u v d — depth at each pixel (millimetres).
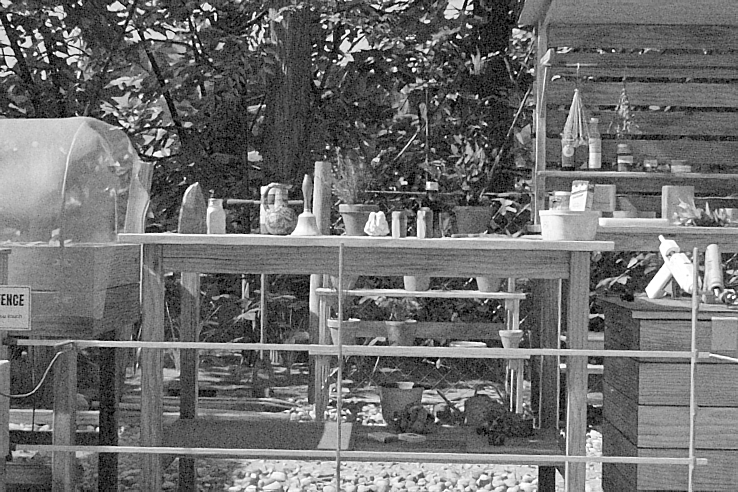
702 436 2628
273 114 6094
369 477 3429
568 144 4656
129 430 4230
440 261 2604
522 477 3481
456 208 4666
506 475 3490
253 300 6162
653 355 2464
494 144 8246
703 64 4762
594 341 4369
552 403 3064
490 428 2762
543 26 4707
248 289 5966
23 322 2478
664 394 2628
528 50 6679
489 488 3317
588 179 4780
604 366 3062
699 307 2720
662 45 4765
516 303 4428
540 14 4682
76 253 2612
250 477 3376
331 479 3441
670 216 4527
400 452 2692
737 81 7889
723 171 4766
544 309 3061
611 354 2466
